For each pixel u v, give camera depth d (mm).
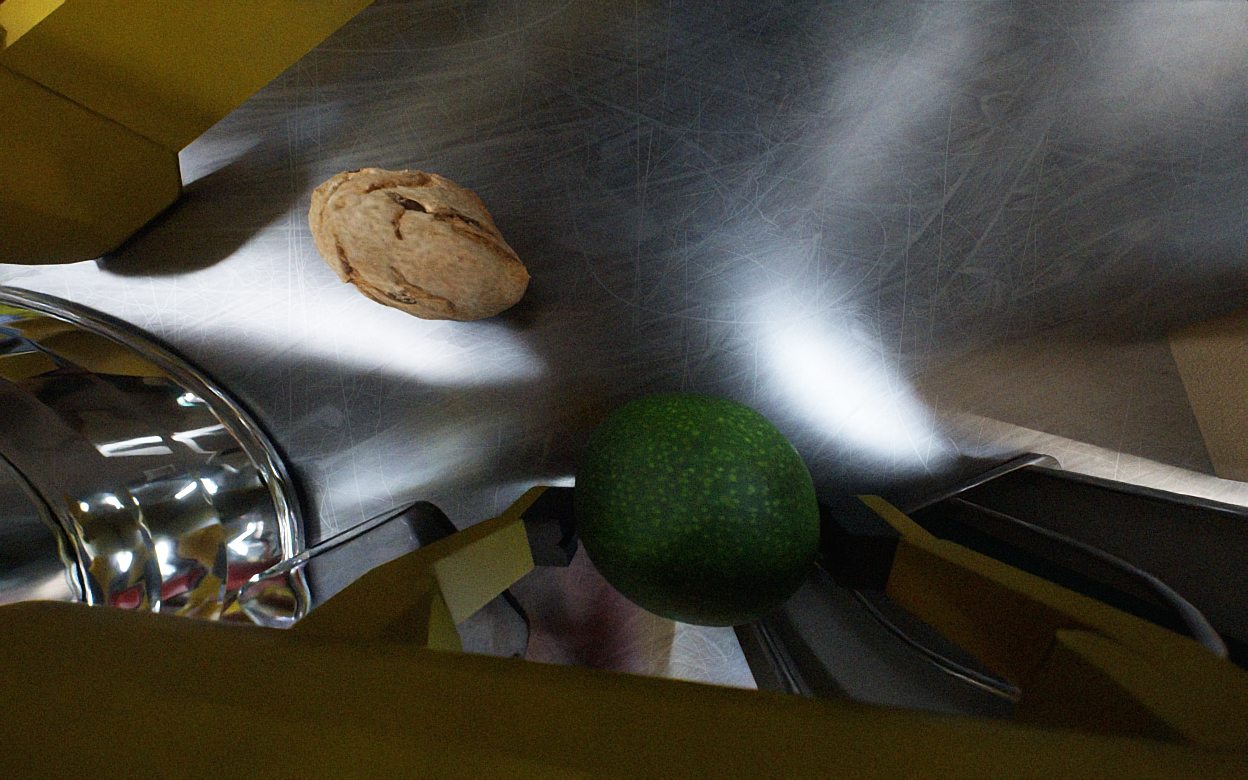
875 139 92
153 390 81
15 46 54
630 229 92
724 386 98
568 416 97
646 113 88
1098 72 94
